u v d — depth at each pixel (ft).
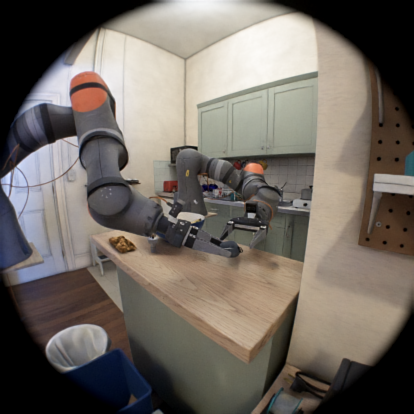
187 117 10.598
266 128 6.573
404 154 0.769
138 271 1.875
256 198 2.626
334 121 1.018
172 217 1.676
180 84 10.124
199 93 9.739
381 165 0.849
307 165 6.808
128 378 2.364
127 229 1.611
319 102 1.051
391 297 0.928
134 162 8.992
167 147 10.205
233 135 7.561
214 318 1.264
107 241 2.692
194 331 1.921
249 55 7.533
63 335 2.646
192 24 7.148
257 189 2.718
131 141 8.714
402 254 0.879
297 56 6.295
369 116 0.895
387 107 0.777
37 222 6.435
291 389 1.088
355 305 1.070
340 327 1.142
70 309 5.243
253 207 2.241
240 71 7.958
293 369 1.270
